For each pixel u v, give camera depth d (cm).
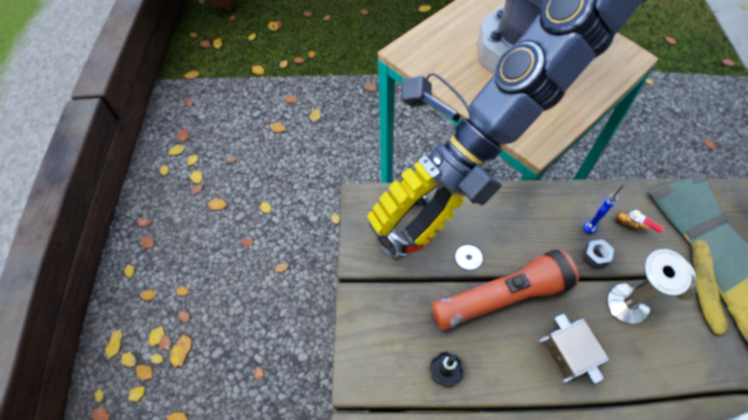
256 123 185.3
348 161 174.4
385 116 100.5
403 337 55.2
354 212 64.1
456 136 41.3
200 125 185.6
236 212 165.1
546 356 53.5
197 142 181.5
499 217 62.8
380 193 65.5
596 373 50.7
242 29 213.4
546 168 75.3
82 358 141.0
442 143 42.4
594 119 77.6
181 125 186.1
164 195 169.9
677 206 61.4
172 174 174.4
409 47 87.8
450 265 59.6
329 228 159.8
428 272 59.3
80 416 132.0
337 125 183.2
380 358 54.1
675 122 177.8
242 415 131.7
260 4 221.9
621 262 58.9
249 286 151.0
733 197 62.8
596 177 166.5
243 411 132.2
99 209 157.3
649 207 62.6
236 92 194.0
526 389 51.8
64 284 137.3
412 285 58.4
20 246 130.0
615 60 84.3
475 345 54.5
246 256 156.4
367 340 55.2
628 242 60.2
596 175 166.9
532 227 61.9
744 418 41.2
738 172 165.3
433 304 54.2
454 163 40.6
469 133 40.0
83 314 146.4
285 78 196.9
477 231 61.9
